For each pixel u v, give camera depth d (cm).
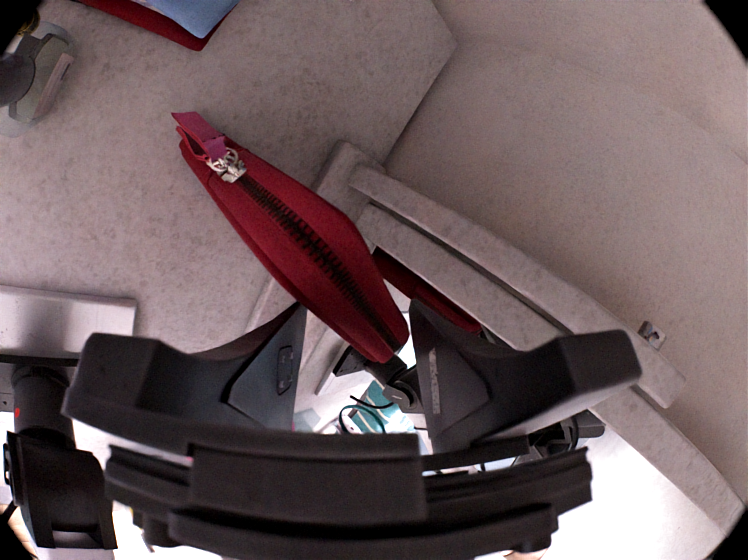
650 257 17.2
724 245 12.3
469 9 21.9
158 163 15.9
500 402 6.0
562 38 18.1
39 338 12.6
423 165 30.7
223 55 14.3
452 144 28.8
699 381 13.1
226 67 15.1
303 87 20.0
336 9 16.7
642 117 16.9
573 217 21.6
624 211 18.7
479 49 27.1
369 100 24.9
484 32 24.8
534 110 23.6
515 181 24.8
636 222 18.1
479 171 27.0
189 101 14.9
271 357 9.4
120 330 18.9
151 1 7.3
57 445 10.5
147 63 11.2
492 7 19.7
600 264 20.0
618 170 19.0
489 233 19.5
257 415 7.9
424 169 30.6
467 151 27.8
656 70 12.5
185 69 13.3
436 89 30.3
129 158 14.1
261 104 18.7
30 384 10.9
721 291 12.5
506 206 25.3
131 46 9.6
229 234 23.6
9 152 6.5
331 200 27.8
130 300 19.1
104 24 7.2
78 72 7.9
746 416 8.4
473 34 26.3
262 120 19.6
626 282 18.5
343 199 28.8
